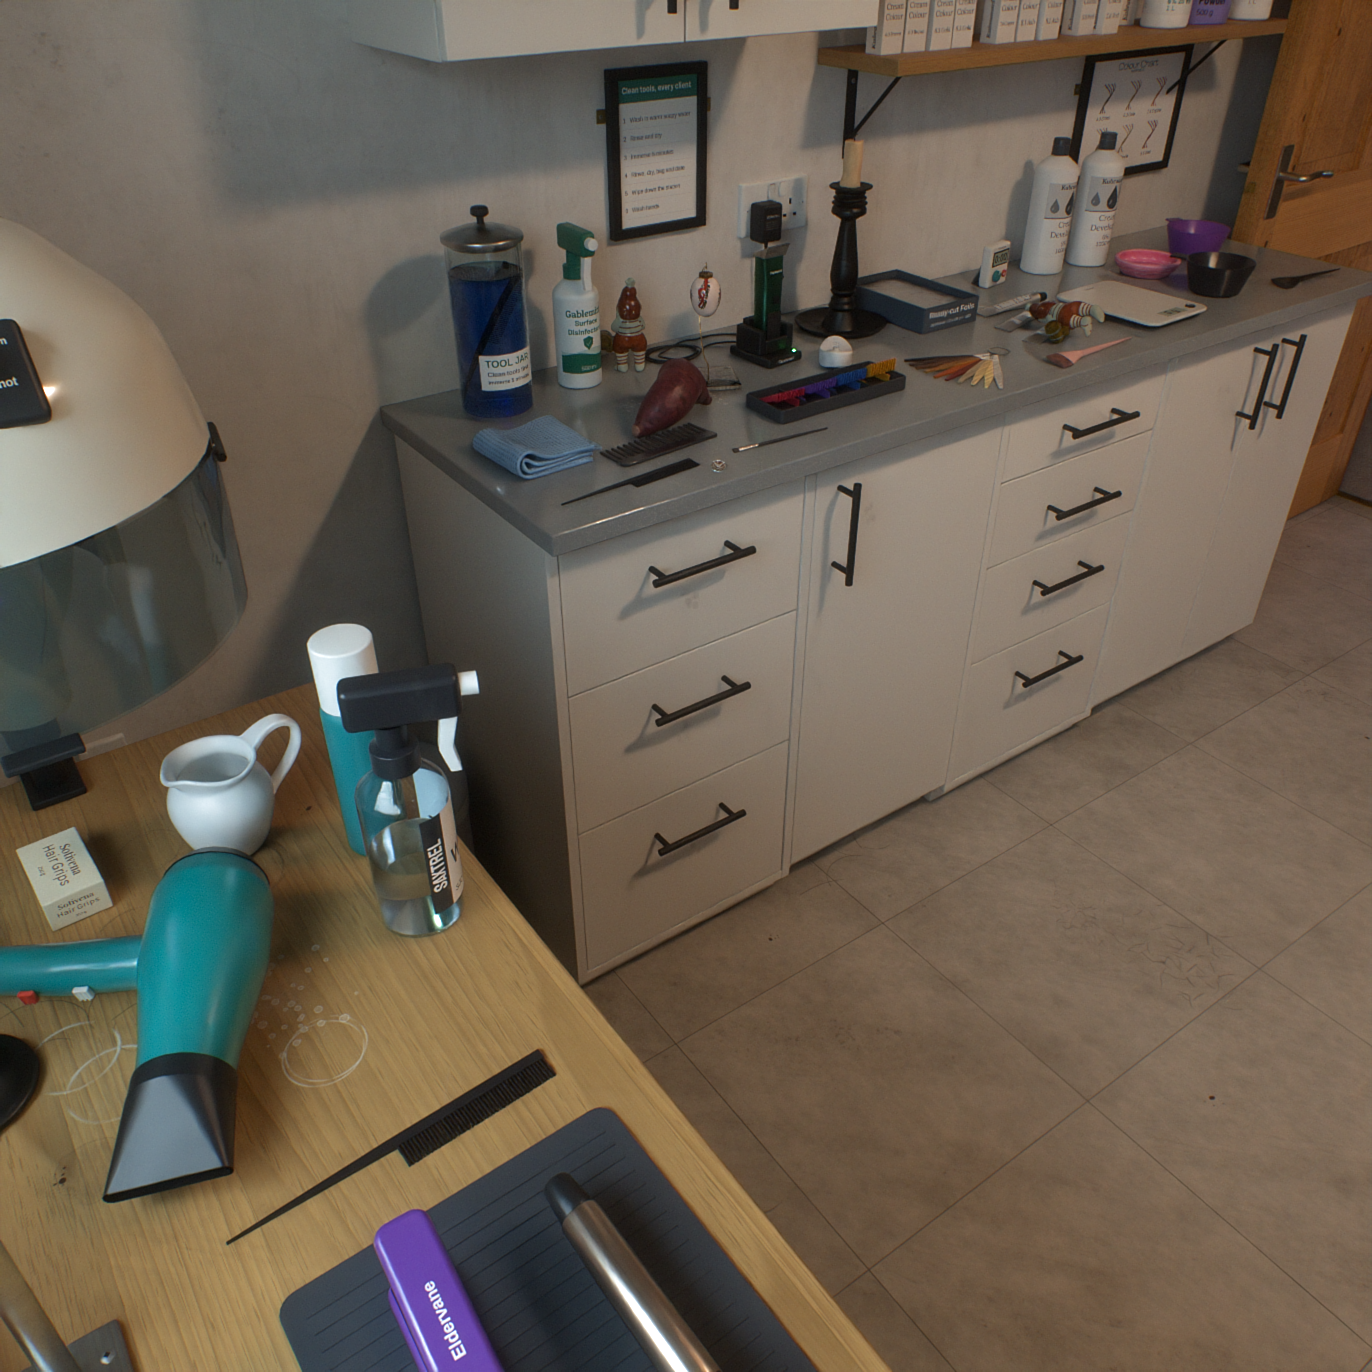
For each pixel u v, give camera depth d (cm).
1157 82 240.9
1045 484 203.0
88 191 140.5
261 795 91.4
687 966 201.7
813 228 207.5
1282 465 251.3
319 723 109.2
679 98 179.4
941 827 231.2
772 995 196.4
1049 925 209.5
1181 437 221.7
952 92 211.4
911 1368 147.2
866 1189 167.3
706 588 166.0
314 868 93.2
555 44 136.9
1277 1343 149.7
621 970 201.0
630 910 190.8
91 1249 67.3
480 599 169.7
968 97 214.2
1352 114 260.7
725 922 210.2
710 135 186.5
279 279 158.2
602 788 172.9
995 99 218.3
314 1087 76.3
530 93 166.3
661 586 154.7
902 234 220.5
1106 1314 152.7
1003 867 221.8
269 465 169.5
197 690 179.6
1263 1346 149.4
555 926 191.6
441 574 180.0
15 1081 75.5
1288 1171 169.6
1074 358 189.9
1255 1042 188.4
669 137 181.5
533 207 174.7
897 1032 190.1
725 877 202.2
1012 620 217.5
